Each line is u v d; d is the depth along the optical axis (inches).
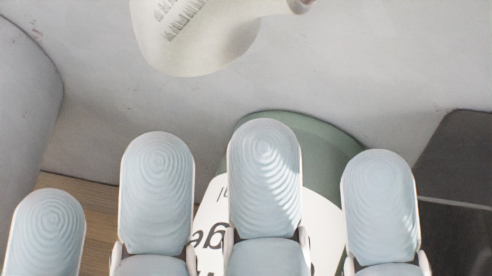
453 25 14.48
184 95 19.10
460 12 14.18
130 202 7.00
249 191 7.29
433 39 14.94
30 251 6.27
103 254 23.00
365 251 7.10
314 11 15.41
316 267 17.00
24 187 18.96
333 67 16.53
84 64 19.45
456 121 15.91
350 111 17.49
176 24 13.48
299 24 15.84
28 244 6.28
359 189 7.18
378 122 17.47
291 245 7.22
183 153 7.09
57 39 18.98
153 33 13.99
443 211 17.26
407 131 17.38
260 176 7.28
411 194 7.22
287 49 16.56
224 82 18.17
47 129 19.81
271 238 7.21
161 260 6.87
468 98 15.90
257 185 7.28
